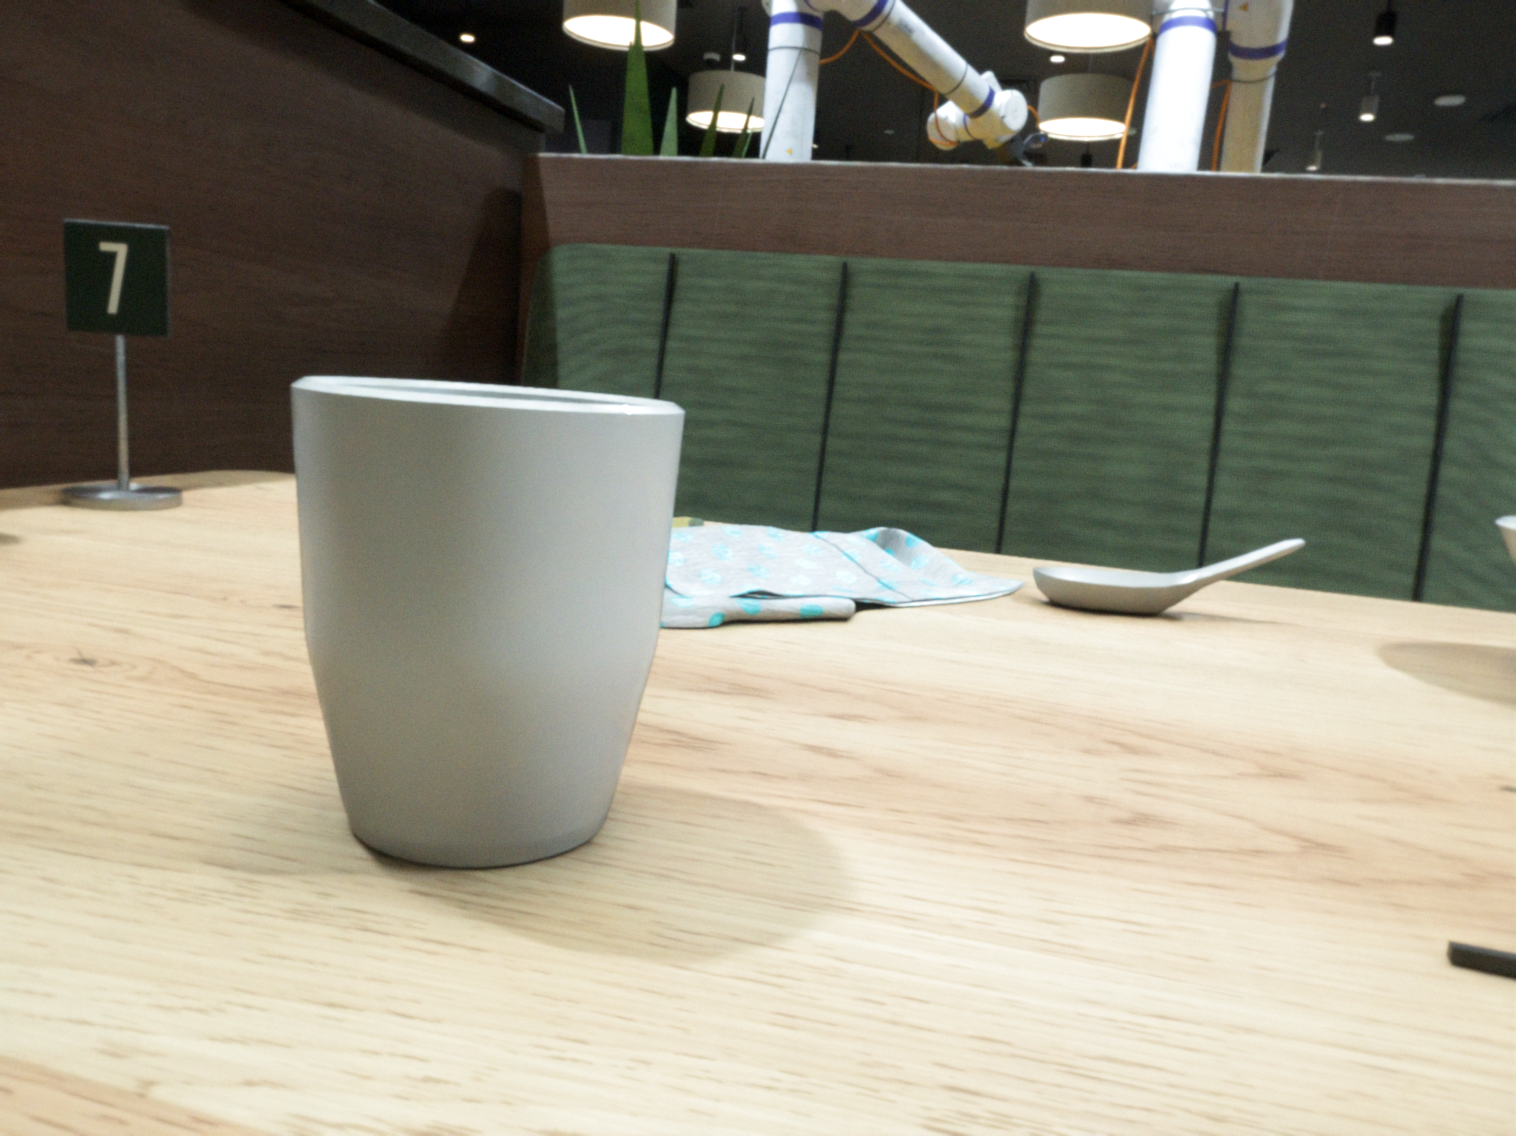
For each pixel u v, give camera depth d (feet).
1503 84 23.179
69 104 2.462
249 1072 0.543
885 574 1.893
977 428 3.864
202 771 0.906
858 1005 0.642
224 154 2.916
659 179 4.158
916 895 0.786
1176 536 3.702
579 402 0.923
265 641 1.302
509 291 4.456
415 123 3.710
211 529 1.999
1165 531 3.710
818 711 1.198
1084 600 1.857
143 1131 0.497
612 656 0.763
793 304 4.044
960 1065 0.593
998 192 3.847
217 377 2.987
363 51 3.407
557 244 4.304
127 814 0.816
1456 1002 0.697
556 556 0.713
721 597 1.569
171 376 2.834
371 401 0.680
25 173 2.381
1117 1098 0.575
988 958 0.706
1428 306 3.532
